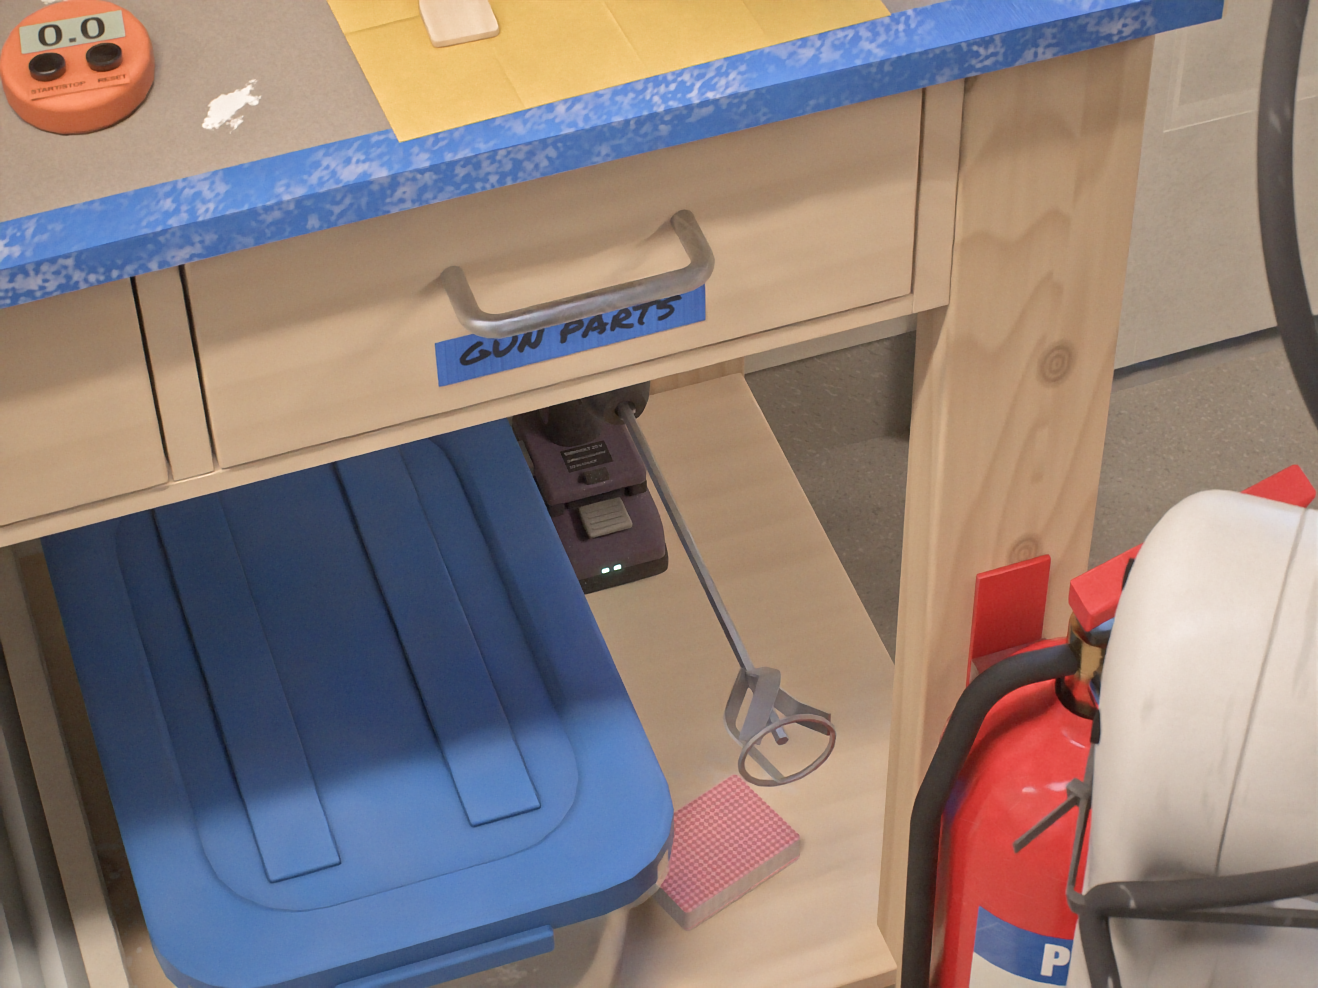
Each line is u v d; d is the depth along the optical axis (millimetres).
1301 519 695
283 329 1204
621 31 1195
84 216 1123
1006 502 1441
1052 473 1437
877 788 1804
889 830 1656
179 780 1607
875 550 2208
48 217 1123
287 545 1729
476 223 1200
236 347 1202
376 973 1536
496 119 1158
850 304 1306
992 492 1432
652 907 1746
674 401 2037
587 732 1620
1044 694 1414
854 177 1253
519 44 1190
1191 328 2316
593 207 1215
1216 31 2105
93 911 1702
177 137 1155
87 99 1147
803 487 2254
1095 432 1426
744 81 1172
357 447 1269
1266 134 559
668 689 1861
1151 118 2136
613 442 1920
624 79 1173
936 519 1433
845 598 1911
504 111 1161
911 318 2199
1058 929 1424
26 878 1732
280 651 1673
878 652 1879
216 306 1184
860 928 1733
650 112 1159
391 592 1698
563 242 1223
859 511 2236
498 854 1573
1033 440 1415
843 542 2214
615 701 1635
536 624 1675
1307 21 2124
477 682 1650
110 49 1162
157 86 1178
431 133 1152
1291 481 1345
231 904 1544
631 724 1624
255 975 1513
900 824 1630
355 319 1214
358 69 1182
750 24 1197
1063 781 1388
